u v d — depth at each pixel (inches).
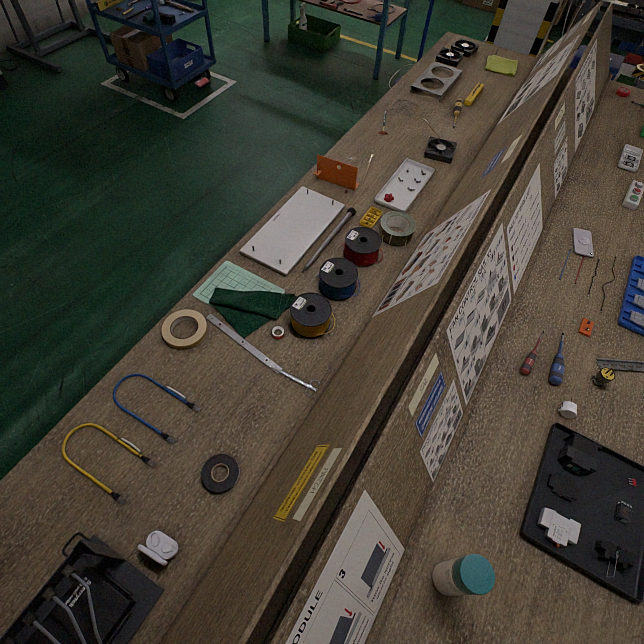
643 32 98.82
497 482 42.15
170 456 42.08
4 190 106.89
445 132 74.85
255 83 140.05
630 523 40.51
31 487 39.94
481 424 45.40
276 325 51.10
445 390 39.92
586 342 51.80
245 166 116.39
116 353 83.23
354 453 43.08
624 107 82.22
